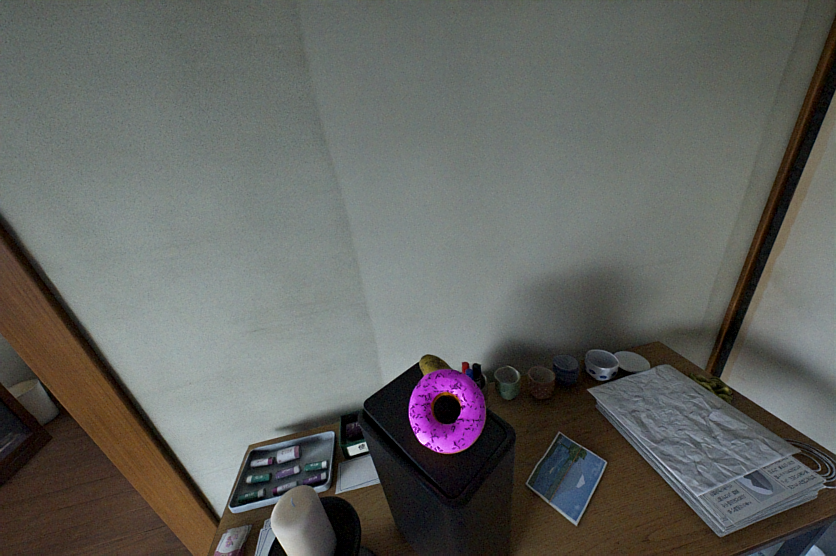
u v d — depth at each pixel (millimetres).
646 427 666
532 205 753
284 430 869
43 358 636
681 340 1091
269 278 686
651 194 815
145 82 510
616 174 769
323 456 743
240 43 516
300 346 772
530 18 592
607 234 837
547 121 679
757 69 737
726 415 670
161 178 568
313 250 682
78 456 1729
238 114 554
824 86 771
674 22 652
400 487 433
